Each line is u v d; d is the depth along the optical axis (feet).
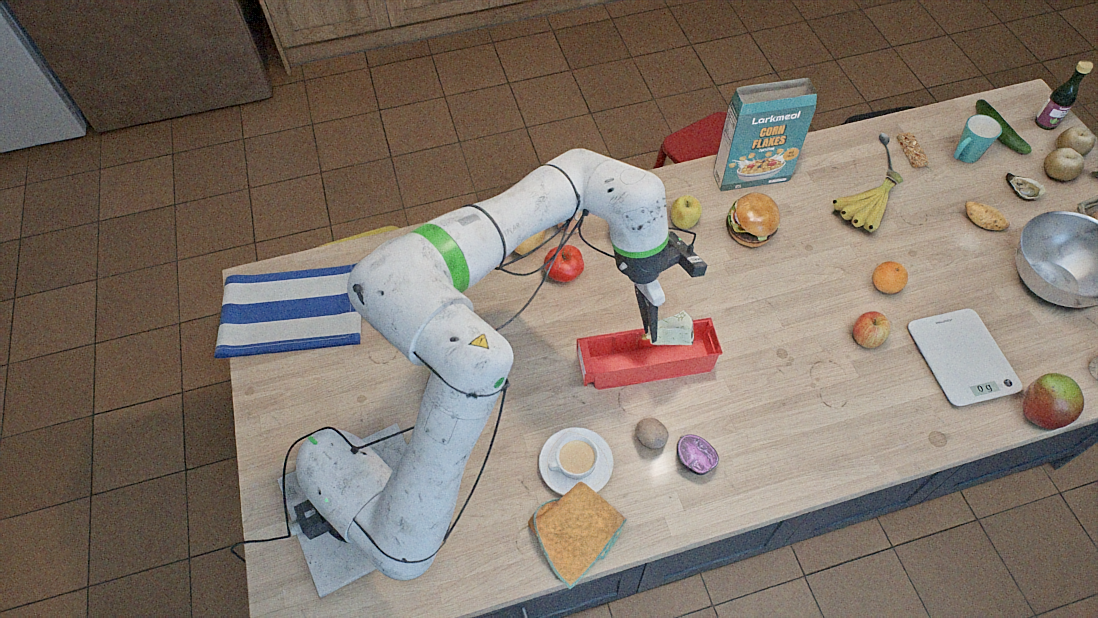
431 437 3.743
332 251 6.291
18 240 10.196
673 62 11.954
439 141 11.092
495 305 5.991
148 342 9.328
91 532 8.084
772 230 6.097
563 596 6.453
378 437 5.354
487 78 11.802
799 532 7.111
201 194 10.596
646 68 11.886
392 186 10.638
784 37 12.246
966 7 12.603
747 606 7.617
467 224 3.992
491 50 12.151
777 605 7.619
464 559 4.945
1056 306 5.932
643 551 4.960
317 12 11.198
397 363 5.723
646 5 12.718
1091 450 8.457
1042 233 6.089
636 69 11.876
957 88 11.573
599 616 7.581
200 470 8.441
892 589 7.690
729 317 5.909
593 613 7.597
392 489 4.015
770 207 6.092
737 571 7.800
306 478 4.401
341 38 11.863
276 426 5.459
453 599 4.813
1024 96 7.183
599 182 4.381
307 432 5.431
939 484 7.182
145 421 8.764
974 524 8.032
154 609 7.661
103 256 10.038
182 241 10.158
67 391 8.981
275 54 12.154
